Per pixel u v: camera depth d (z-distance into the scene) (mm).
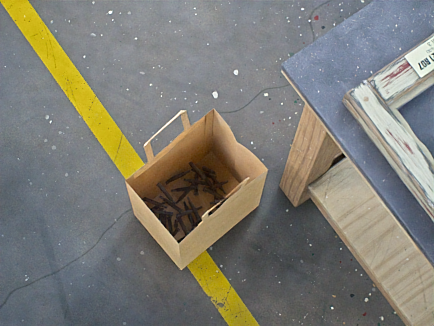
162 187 2557
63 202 2655
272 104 2719
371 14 1860
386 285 2379
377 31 1852
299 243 2627
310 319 2579
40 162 2682
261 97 2724
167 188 2663
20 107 2719
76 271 2611
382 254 2397
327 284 2601
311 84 1827
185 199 2656
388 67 1788
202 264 2614
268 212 2647
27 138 2698
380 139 1757
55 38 2767
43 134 2701
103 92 2729
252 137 2697
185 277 2606
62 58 2753
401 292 2375
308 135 2130
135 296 2595
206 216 2247
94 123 2707
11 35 2770
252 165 2403
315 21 2777
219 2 2792
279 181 2668
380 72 1786
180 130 2702
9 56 2755
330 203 2428
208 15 2783
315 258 2617
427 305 2368
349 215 2420
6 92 2730
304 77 1831
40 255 2621
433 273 2386
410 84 1781
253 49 2758
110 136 2698
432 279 2382
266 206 2651
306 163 2280
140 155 2686
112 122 2708
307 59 1839
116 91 2730
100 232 2636
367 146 1799
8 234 2635
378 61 1838
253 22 2777
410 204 1773
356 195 2432
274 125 2705
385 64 1836
